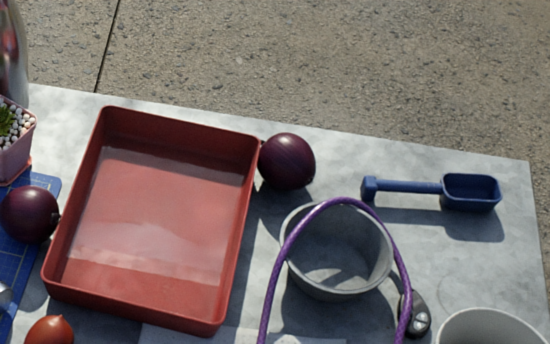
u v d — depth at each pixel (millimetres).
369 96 2307
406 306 1197
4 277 1260
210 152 1389
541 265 1261
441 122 2248
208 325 1156
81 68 2387
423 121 2251
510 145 2197
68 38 2460
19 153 1341
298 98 2306
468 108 2275
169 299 1229
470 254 1275
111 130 1419
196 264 1263
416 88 2321
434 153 1391
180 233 1297
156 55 2413
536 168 2152
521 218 1312
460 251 1278
